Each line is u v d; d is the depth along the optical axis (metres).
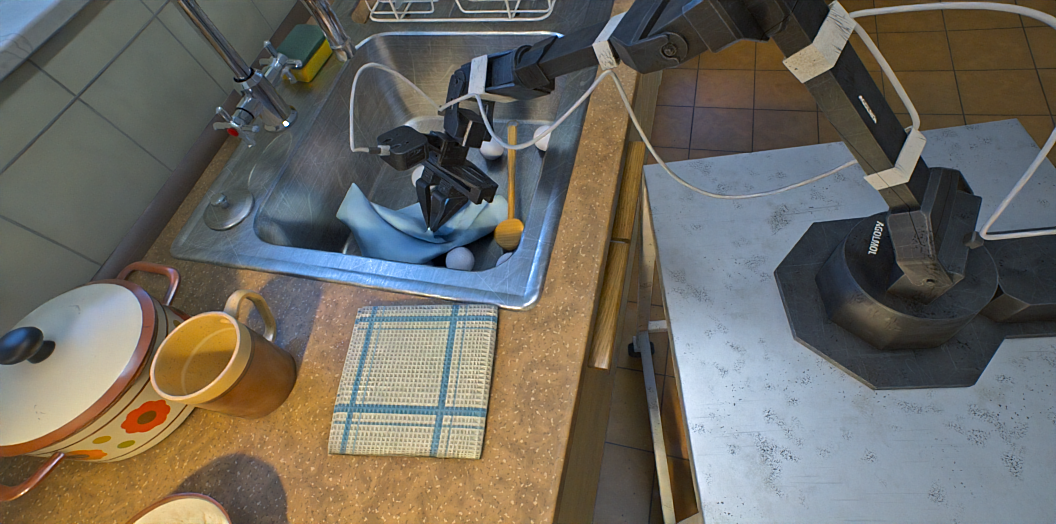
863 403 0.507
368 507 0.442
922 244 0.413
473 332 0.494
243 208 0.645
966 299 0.463
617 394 1.319
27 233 0.552
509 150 0.808
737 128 1.701
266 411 0.495
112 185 0.622
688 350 0.564
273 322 0.520
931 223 0.407
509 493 0.428
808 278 0.573
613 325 0.696
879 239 0.506
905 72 1.701
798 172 0.658
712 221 0.642
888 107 0.396
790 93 1.740
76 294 0.496
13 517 0.496
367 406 0.475
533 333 0.499
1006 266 0.501
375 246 0.712
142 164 0.652
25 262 0.553
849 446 0.490
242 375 0.444
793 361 0.539
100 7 0.593
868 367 0.515
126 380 0.446
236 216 0.640
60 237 0.579
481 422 0.453
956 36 1.741
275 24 0.829
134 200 0.648
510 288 0.527
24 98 0.538
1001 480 0.460
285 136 0.715
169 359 0.458
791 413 0.513
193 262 0.624
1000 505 0.452
